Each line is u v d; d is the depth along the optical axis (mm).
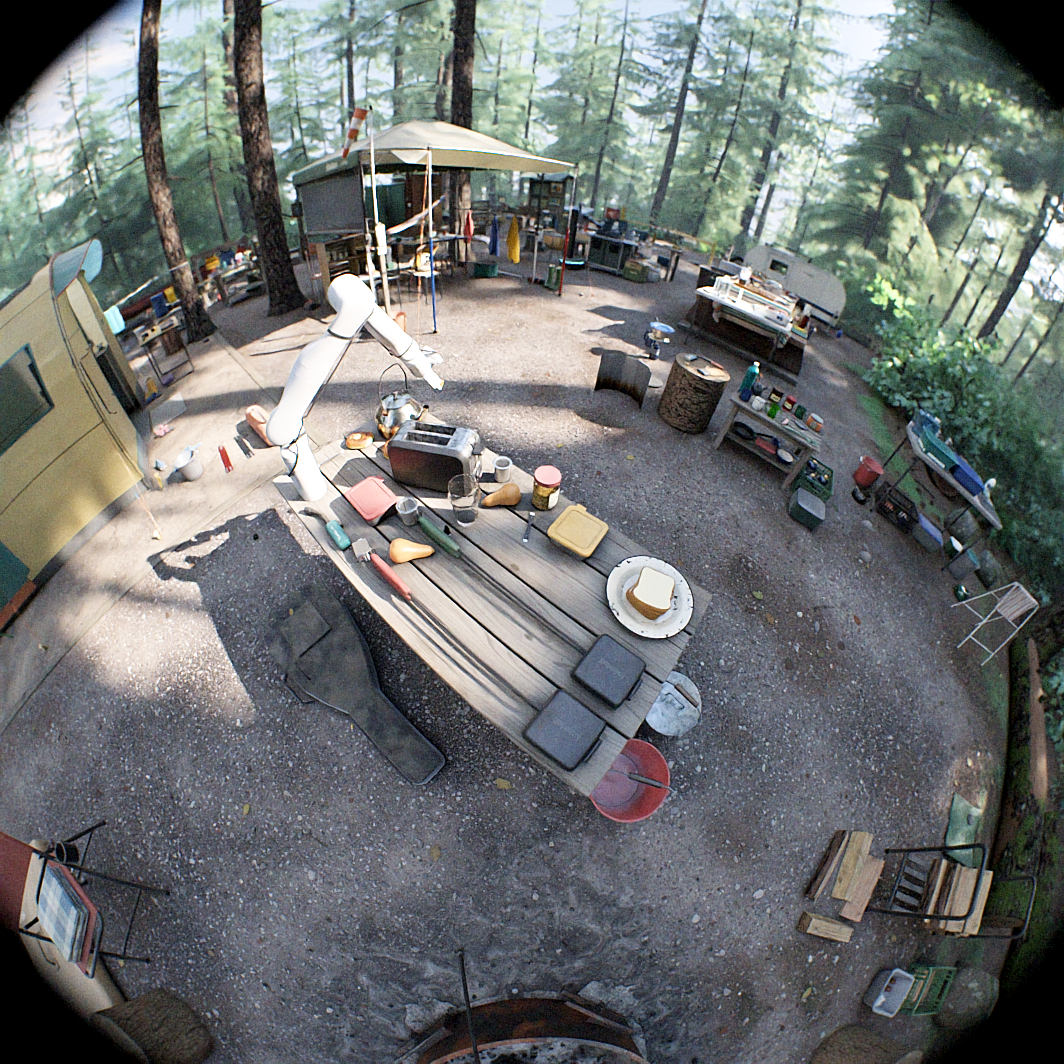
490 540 1016
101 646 1118
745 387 2351
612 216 9776
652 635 854
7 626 819
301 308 4344
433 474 1042
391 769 1171
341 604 1472
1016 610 1220
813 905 770
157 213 2057
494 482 1160
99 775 707
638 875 972
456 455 977
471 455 1023
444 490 1085
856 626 1735
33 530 1022
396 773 1165
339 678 1256
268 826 906
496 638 857
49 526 1156
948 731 1212
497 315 4080
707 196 13290
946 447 1832
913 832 874
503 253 7148
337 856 903
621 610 897
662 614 875
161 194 1900
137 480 1768
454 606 879
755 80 7739
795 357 3872
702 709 1429
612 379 2972
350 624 1408
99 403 1310
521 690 764
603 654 789
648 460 2476
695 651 1609
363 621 1559
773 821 1075
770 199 19358
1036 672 1088
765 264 6551
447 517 1053
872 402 4379
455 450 977
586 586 950
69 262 746
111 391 1629
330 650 1322
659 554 1964
